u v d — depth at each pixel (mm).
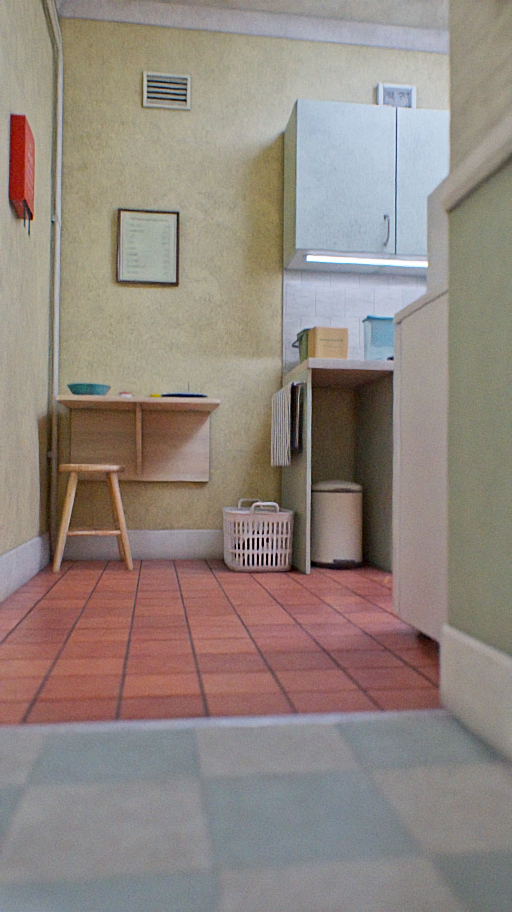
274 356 3582
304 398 3045
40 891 696
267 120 3602
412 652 1664
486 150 1117
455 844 791
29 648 1668
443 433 1597
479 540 1169
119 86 3502
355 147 3330
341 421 3624
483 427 1160
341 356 3169
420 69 3721
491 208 1141
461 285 1250
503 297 1098
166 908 669
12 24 2414
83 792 912
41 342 3105
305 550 2988
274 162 3602
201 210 3546
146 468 3462
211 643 1736
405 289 3677
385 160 3349
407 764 1011
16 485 2583
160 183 3520
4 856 757
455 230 1278
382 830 821
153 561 3385
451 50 1306
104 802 885
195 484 3515
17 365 2574
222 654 1630
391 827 828
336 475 3614
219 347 3545
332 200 3310
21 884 706
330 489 3180
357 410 3605
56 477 3374
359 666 1537
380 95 3651
